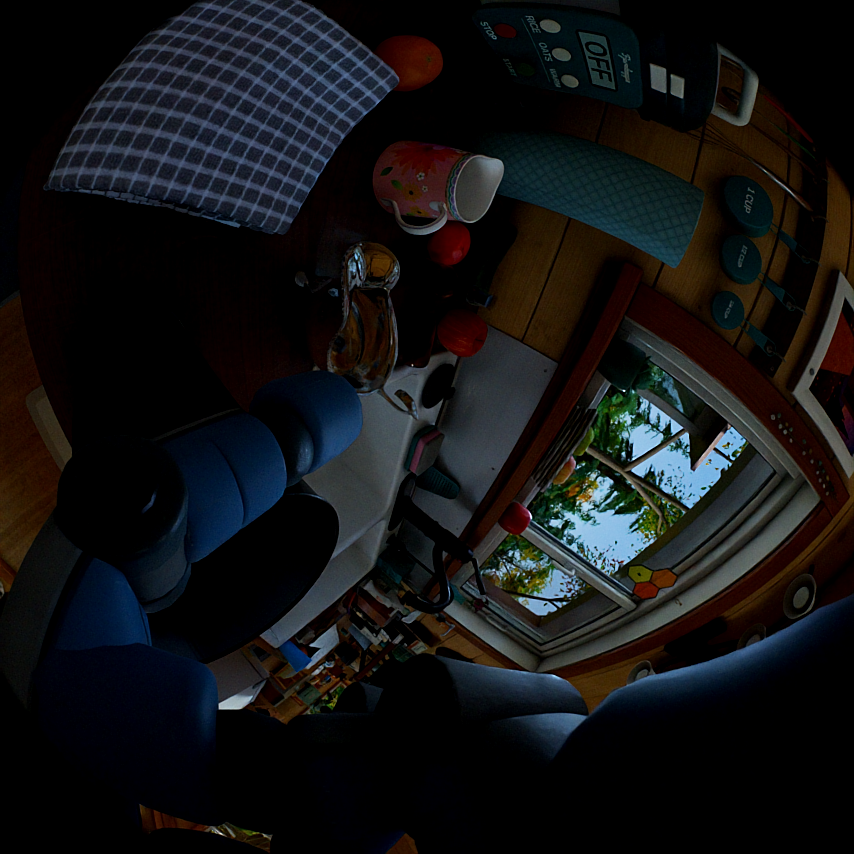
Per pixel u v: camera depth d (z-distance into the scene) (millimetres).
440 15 79
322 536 125
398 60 101
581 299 430
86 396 72
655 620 575
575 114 259
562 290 443
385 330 286
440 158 184
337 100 99
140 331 103
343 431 73
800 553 230
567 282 431
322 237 228
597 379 543
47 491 489
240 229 165
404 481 734
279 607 123
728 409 403
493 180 223
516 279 483
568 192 235
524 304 496
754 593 333
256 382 268
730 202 169
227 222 139
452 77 165
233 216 117
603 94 118
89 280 89
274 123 88
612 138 253
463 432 702
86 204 55
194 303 172
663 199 171
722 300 253
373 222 257
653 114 112
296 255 220
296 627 776
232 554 135
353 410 77
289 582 130
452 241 300
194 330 185
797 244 120
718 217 216
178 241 132
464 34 99
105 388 72
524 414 586
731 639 383
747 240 180
